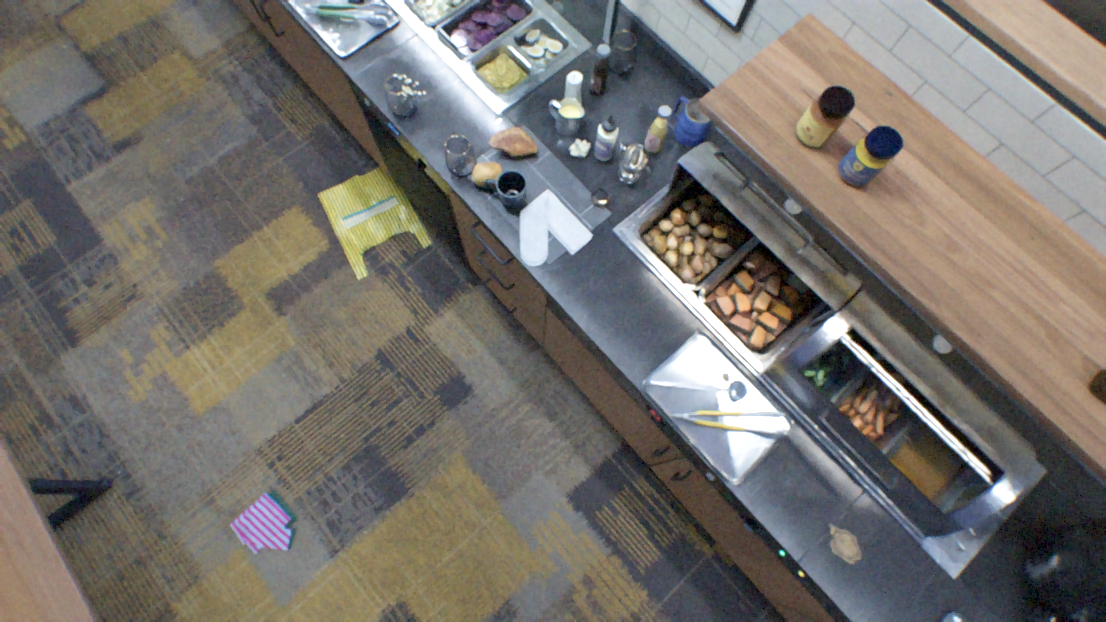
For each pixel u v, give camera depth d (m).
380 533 2.329
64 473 2.373
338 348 2.538
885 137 1.149
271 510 2.328
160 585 2.262
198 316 2.568
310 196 2.741
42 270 2.615
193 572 2.277
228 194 2.736
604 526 2.351
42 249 2.643
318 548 2.309
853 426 1.462
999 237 1.225
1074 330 1.170
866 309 1.485
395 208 2.710
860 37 1.324
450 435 2.441
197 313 2.571
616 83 1.880
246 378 2.494
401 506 2.359
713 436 1.565
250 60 2.948
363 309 2.589
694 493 1.983
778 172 1.263
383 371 2.513
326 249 2.667
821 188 1.250
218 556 2.295
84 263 2.628
